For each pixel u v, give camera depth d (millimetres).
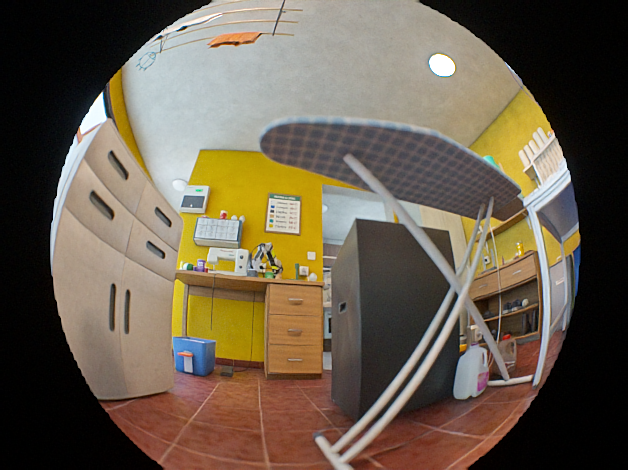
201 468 230
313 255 2479
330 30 1200
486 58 895
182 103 1811
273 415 760
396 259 901
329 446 444
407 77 1625
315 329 1702
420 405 710
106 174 441
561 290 766
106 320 448
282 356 1577
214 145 2575
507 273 1484
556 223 591
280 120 548
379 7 824
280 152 652
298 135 588
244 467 305
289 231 2504
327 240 5450
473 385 617
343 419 726
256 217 2482
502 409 343
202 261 1689
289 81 1795
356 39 1281
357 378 744
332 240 5480
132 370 522
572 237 752
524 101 1013
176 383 925
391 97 1921
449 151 592
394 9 799
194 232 2101
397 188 815
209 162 2569
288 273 2368
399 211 629
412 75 1585
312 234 2569
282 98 2003
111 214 518
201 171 2505
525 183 1490
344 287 1005
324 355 3591
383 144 609
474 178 693
